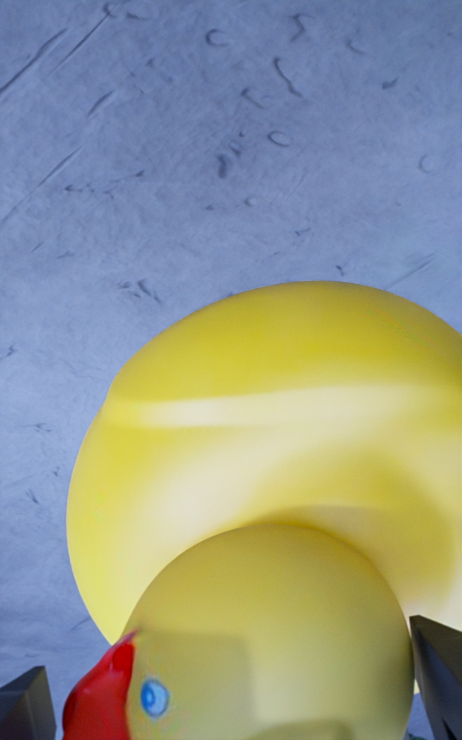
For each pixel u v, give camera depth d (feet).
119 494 0.813
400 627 0.731
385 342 0.805
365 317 0.815
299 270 1.027
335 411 0.788
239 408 0.791
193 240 0.982
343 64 0.897
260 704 0.682
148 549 0.806
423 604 0.795
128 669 0.732
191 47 0.862
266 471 0.785
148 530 0.804
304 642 0.691
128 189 0.935
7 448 1.104
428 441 0.791
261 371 0.794
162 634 0.713
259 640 0.690
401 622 0.736
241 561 0.719
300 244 1.008
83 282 0.989
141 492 0.805
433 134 0.957
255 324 0.812
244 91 0.896
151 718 0.711
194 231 0.976
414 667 0.741
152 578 0.808
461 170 0.988
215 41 0.863
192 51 0.864
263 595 0.702
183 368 0.808
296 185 0.965
